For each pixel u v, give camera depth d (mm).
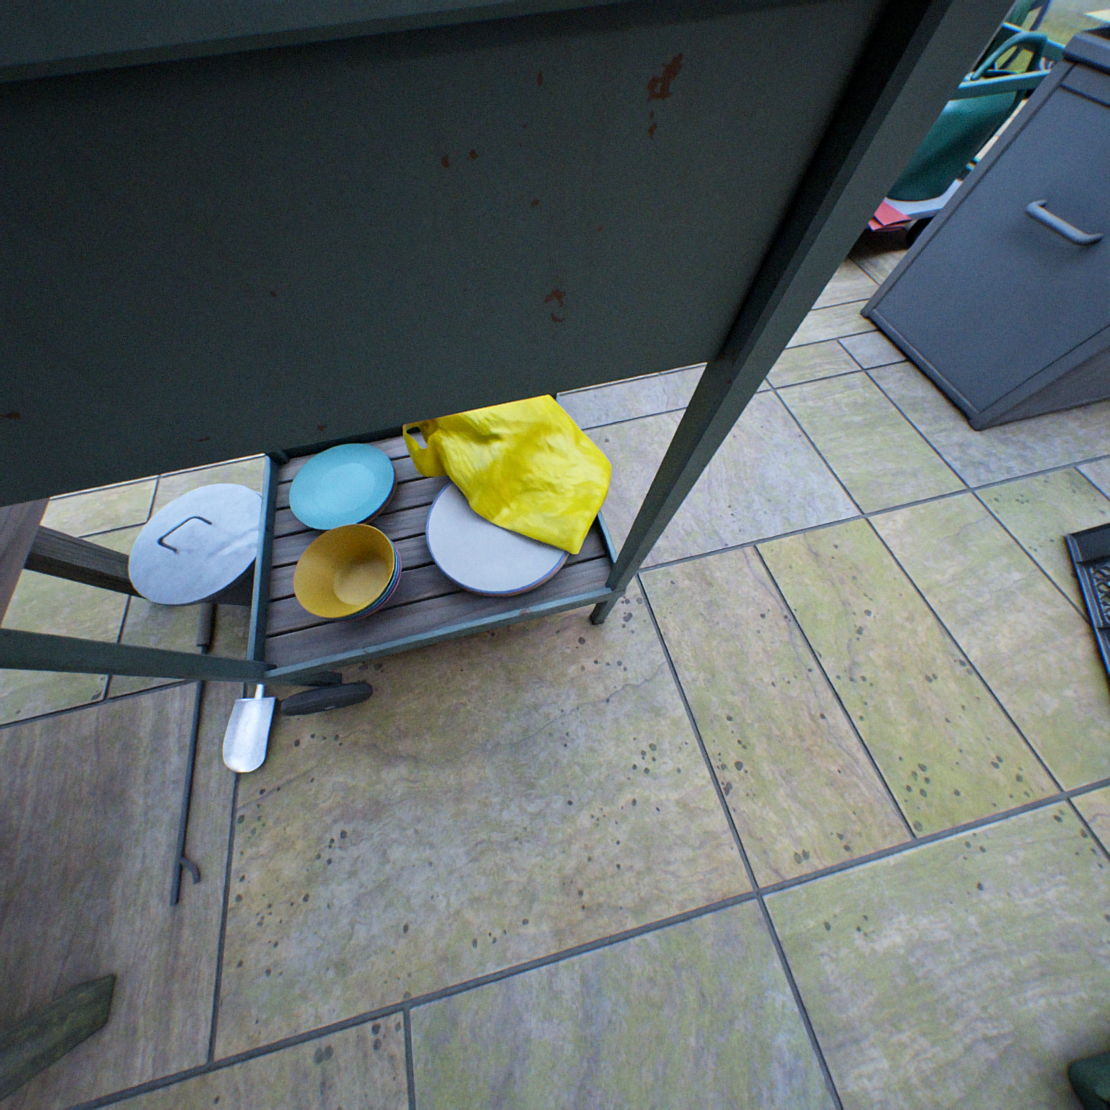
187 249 102
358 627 566
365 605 504
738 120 105
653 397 1065
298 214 101
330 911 607
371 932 595
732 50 92
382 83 84
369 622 569
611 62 89
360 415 166
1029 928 571
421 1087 522
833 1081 513
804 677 734
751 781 664
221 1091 527
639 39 87
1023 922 573
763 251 142
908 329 1068
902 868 606
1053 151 752
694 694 728
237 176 92
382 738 713
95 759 714
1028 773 654
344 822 658
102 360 121
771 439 987
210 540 644
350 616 496
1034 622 764
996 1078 509
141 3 62
